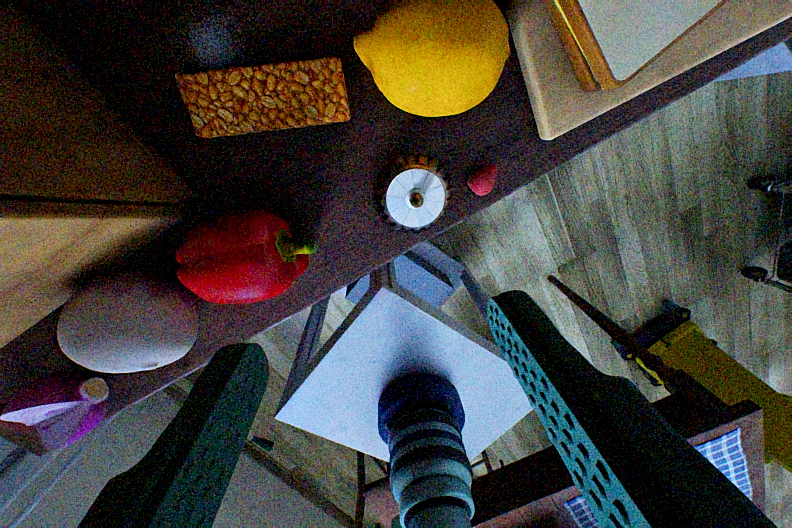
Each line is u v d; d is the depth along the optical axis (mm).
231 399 71
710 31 215
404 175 221
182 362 311
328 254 277
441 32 155
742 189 1247
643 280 1394
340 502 1897
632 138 1119
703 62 238
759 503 795
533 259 1295
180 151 231
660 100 247
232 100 208
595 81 211
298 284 286
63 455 979
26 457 543
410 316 511
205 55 208
